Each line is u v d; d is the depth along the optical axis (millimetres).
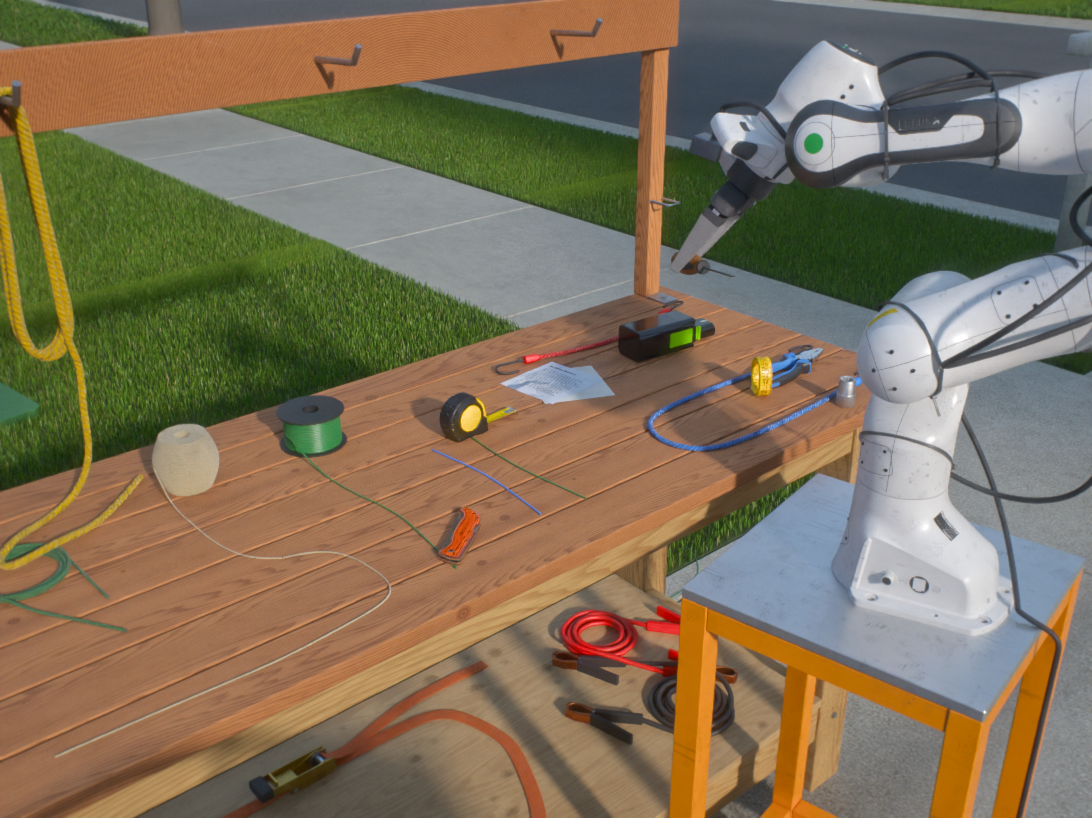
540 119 8325
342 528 1497
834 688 2179
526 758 2017
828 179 1306
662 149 2193
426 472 1636
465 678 2218
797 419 1791
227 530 1493
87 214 6032
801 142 1303
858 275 5085
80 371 1494
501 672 2234
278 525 1504
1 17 14421
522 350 2052
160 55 1484
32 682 1213
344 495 1576
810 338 2101
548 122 8192
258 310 4685
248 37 1554
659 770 1989
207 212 6046
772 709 2133
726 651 2292
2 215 1358
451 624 1338
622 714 2090
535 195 6372
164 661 1245
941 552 1364
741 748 2039
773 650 1389
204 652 1259
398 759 2016
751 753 2042
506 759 2015
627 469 1643
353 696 1346
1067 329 1172
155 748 1122
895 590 1402
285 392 4010
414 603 1343
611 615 2364
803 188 6563
